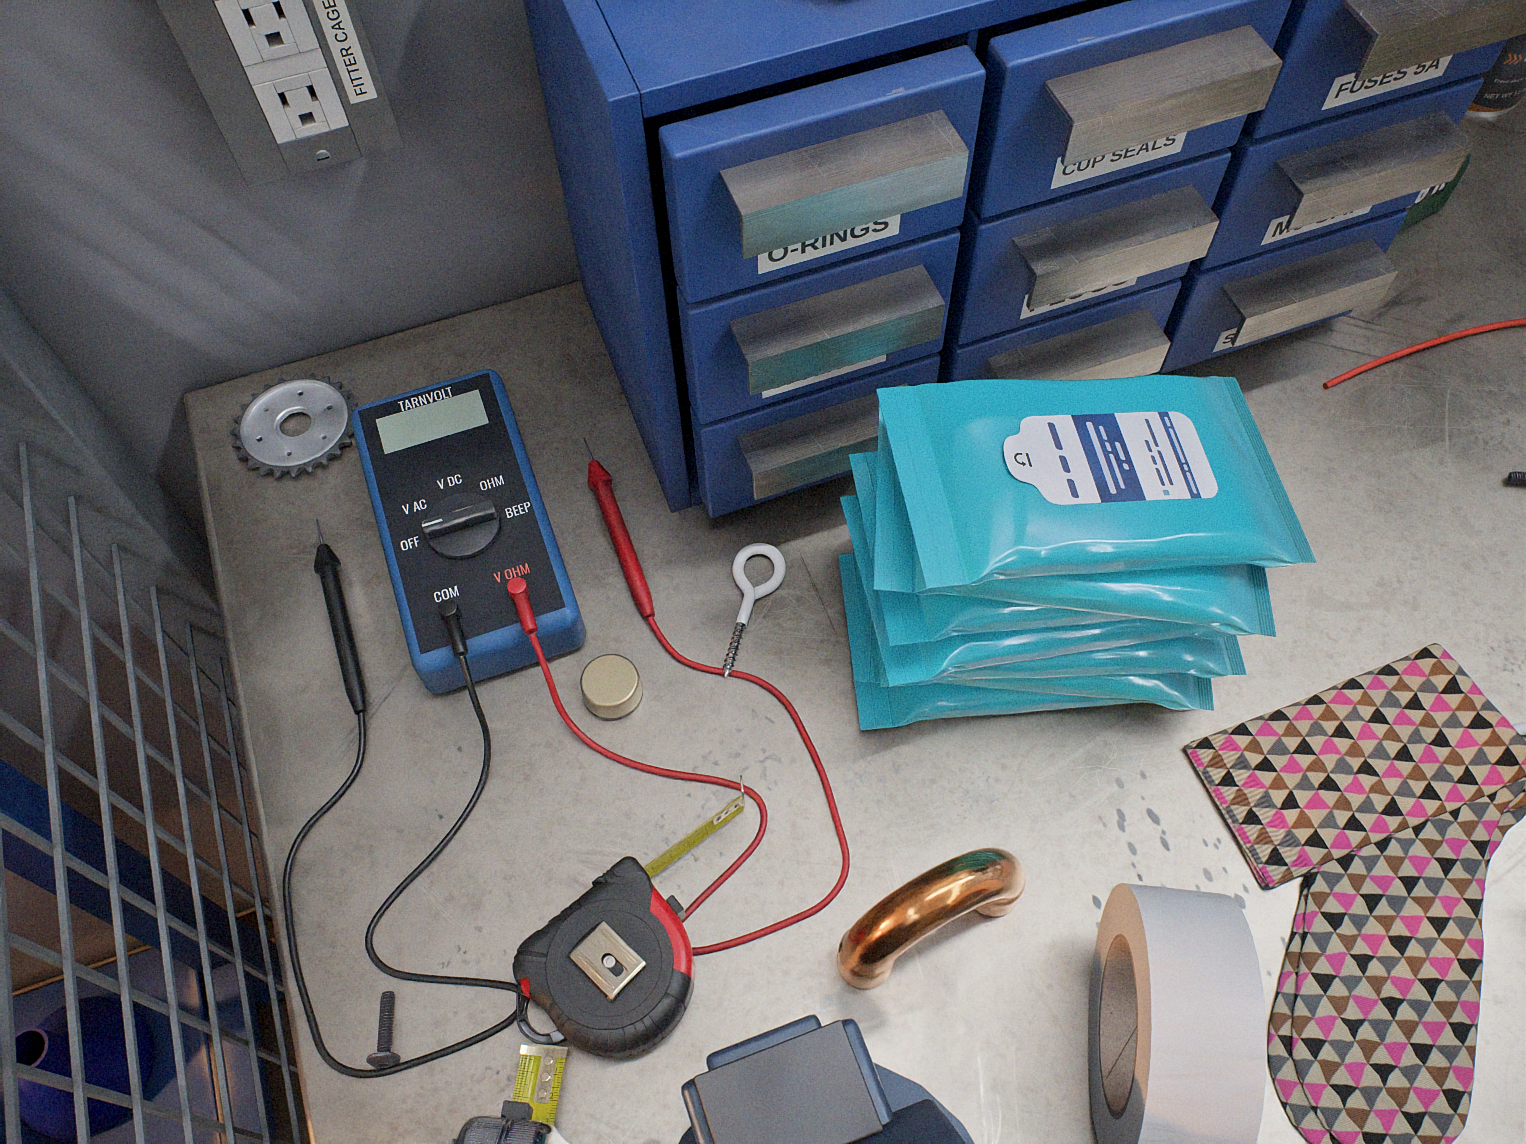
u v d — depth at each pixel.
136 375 0.708
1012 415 0.517
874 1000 0.547
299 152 0.573
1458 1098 0.518
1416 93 0.571
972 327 0.595
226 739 1.069
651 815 0.591
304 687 0.628
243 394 0.722
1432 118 0.580
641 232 0.497
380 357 0.733
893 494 0.531
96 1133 1.184
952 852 0.578
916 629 0.524
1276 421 0.695
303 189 0.646
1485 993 0.542
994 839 0.581
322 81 0.548
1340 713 0.599
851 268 0.529
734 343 0.543
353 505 0.682
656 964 0.528
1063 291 0.554
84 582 0.656
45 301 0.647
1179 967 0.447
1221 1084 0.432
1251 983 0.443
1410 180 0.578
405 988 0.554
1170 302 0.637
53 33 0.538
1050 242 0.547
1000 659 0.544
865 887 0.571
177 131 0.595
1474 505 0.665
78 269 0.638
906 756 0.602
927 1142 0.413
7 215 0.600
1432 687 0.603
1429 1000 0.537
